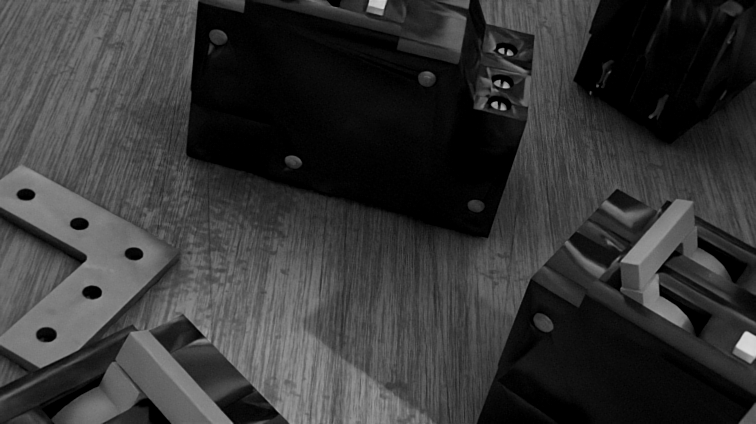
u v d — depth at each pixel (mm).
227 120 370
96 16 431
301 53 347
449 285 365
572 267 289
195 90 362
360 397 324
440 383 334
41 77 398
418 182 372
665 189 428
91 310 321
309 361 330
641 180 429
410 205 379
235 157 379
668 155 445
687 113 441
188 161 382
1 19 417
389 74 347
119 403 225
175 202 366
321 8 341
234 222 365
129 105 397
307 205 379
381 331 344
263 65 352
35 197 349
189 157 384
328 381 326
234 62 353
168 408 219
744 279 291
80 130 382
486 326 355
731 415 267
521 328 293
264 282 349
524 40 385
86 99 394
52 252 339
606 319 275
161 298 335
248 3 338
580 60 482
